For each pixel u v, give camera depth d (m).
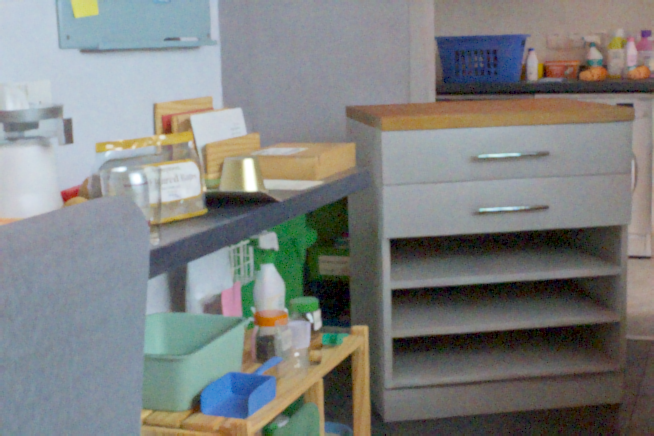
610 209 3.231
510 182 3.174
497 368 3.334
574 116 3.158
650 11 5.836
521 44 5.876
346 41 4.273
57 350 0.838
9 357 0.776
